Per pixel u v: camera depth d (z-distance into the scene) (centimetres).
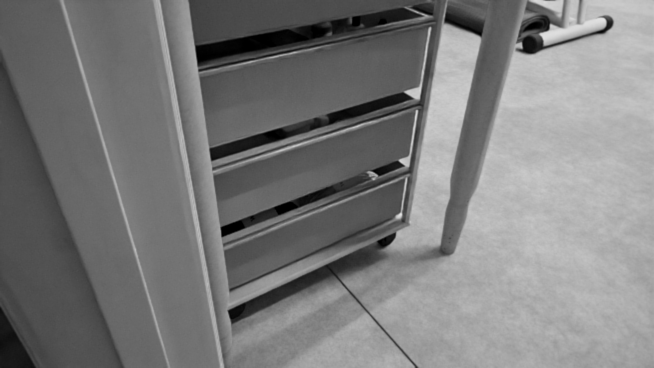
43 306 30.5
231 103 54.5
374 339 72.6
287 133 79.4
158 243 33.1
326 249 79.0
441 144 119.2
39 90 23.0
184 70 40.1
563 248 89.8
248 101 55.7
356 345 71.7
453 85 147.7
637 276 84.4
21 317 30.6
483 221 95.6
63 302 31.2
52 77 23.0
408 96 73.7
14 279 28.5
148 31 25.5
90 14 23.5
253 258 70.0
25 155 25.2
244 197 63.0
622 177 109.3
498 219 96.2
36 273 29.1
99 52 24.7
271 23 52.2
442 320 75.7
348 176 72.5
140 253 32.7
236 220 64.3
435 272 84.1
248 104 55.9
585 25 181.7
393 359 69.9
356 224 80.0
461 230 84.4
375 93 66.7
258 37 76.5
